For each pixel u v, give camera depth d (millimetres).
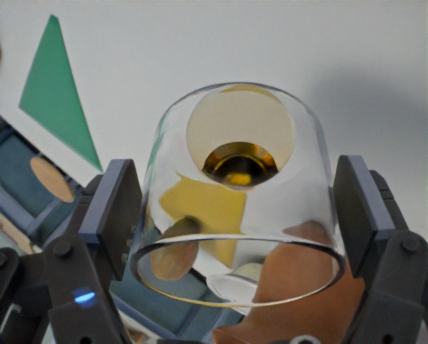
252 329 209
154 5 215
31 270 79
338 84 194
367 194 90
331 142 229
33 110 429
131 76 282
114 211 95
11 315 82
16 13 292
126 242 105
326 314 211
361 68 178
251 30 197
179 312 2491
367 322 54
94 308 60
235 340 257
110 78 298
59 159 503
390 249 73
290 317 213
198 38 221
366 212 85
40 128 460
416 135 187
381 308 55
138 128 334
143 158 370
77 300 63
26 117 461
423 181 207
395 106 182
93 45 276
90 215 90
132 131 343
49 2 258
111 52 272
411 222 239
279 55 201
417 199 221
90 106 349
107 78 300
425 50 147
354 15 156
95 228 86
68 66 315
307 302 217
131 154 377
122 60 273
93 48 278
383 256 71
